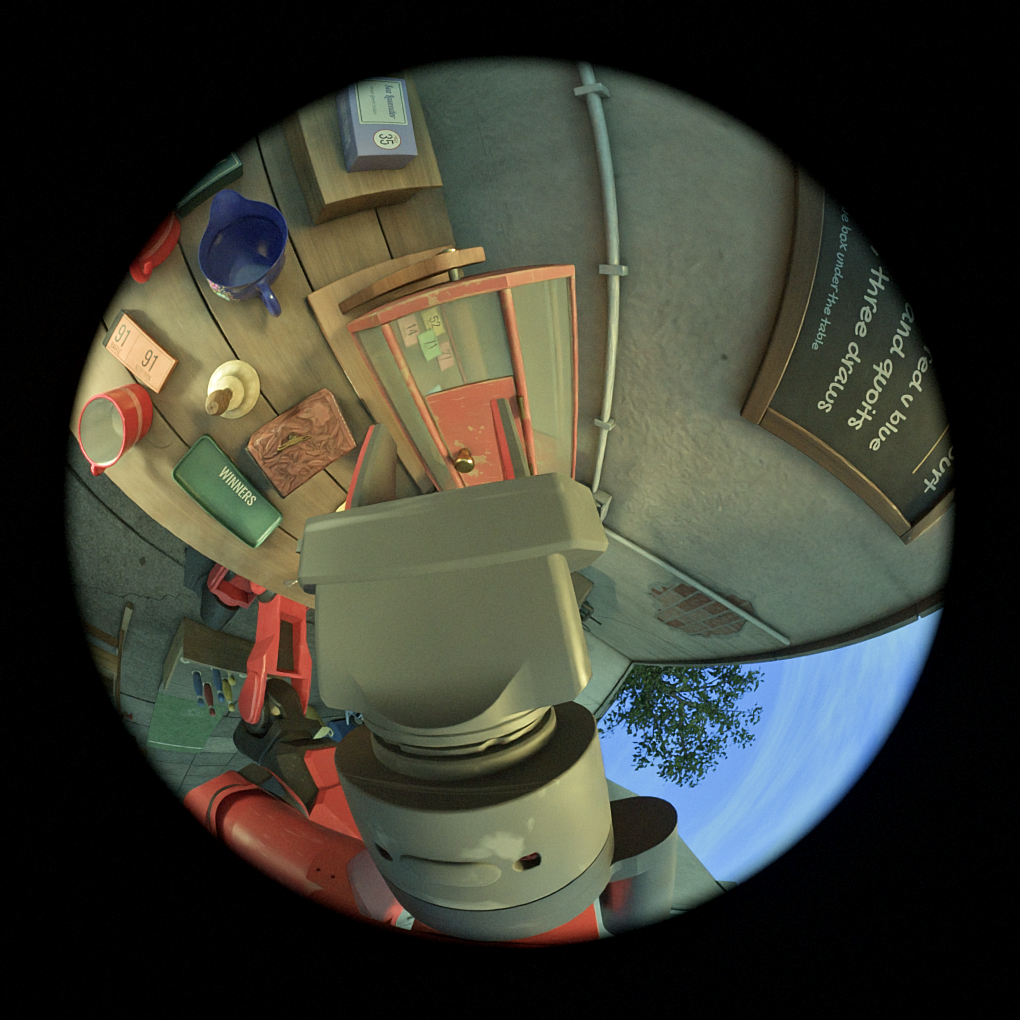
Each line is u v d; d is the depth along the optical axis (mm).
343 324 247
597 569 1106
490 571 62
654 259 200
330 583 61
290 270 149
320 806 111
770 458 268
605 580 1133
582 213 195
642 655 1739
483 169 172
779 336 142
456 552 62
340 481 387
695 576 620
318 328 233
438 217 234
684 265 180
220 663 487
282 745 188
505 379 194
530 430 239
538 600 58
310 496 348
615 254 216
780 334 139
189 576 397
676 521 547
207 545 201
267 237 84
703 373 281
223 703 571
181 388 106
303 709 341
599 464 586
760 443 270
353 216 152
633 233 185
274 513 297
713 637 749
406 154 73
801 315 99
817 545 243
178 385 100
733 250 116
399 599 59
